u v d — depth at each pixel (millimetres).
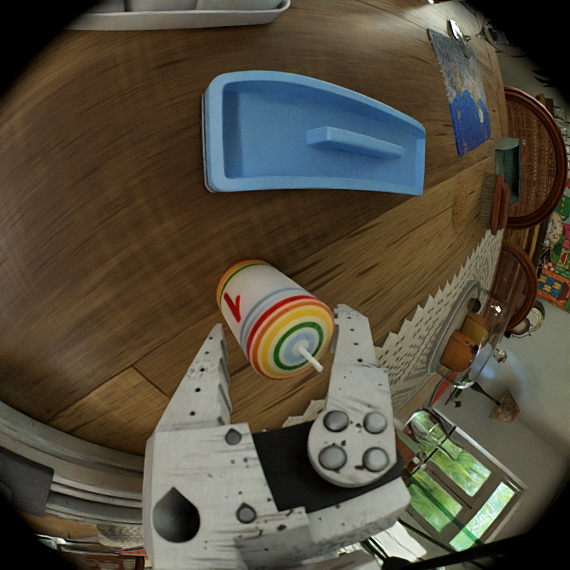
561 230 651
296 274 148
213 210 107
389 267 195
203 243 111
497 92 197
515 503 879
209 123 68
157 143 79
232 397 168
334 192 135
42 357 82
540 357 1214
